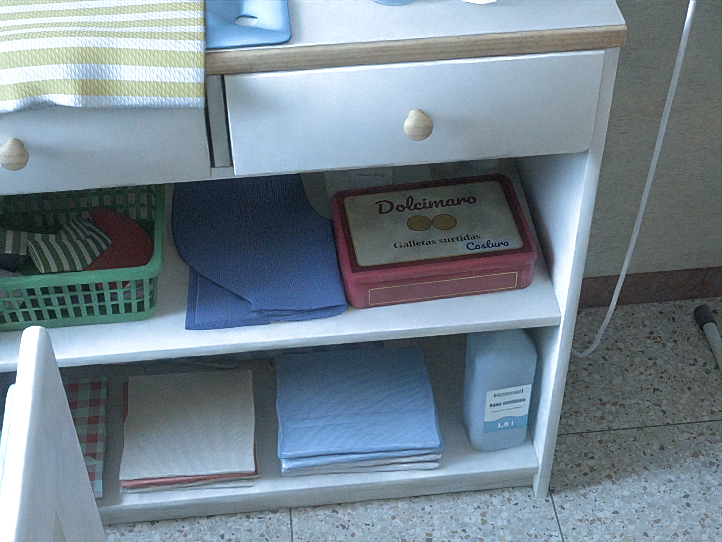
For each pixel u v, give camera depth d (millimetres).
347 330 1573
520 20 1273
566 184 1507
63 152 1291
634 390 2016
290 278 1620
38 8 1278
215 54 1234
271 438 1857
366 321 1584
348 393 1833
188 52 1224
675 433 1951
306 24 1271
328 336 1568
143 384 1880
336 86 1269
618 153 1922
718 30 1778
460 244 1592
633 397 2005
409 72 1267
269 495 1794
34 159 1294
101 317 1570
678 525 1827
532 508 1851
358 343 1948
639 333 2108
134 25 1252
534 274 1644
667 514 1841
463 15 1281
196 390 1872
